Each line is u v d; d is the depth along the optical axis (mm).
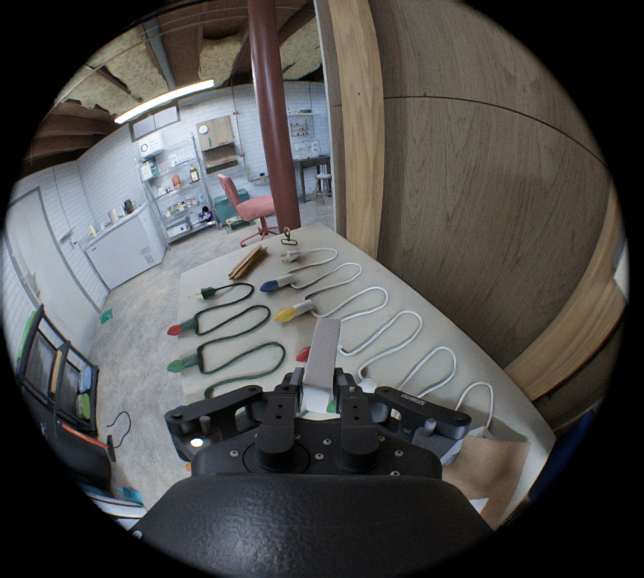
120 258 1786
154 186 2086
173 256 2309
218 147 2278
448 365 228
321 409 158
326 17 164
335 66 296
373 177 347
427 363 239
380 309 328
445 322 286
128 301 1654
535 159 98
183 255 2282
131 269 1964
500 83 68
